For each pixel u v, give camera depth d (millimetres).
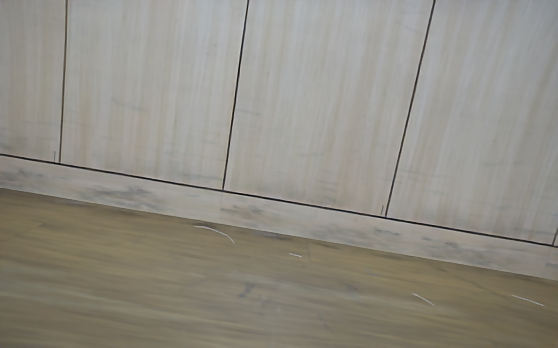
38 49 889
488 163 898
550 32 842
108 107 907
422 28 848
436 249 944
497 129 883
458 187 911
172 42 874
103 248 696
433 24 846
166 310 527
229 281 645
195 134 911
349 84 876
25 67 898
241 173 925
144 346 444
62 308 493
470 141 890
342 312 603
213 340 477
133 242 746
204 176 930
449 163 901
